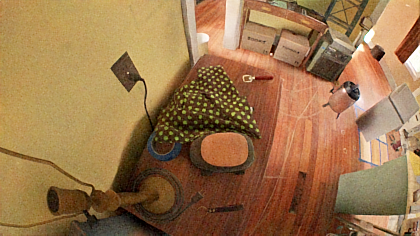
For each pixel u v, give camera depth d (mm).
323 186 1024
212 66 646
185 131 489
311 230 841
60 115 202
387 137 1193
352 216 823
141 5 300
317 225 855
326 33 1272
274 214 952
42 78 140
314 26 1116
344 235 741
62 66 177
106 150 375
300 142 1236
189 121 484
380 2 566
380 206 435
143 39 378
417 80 898
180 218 371
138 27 335
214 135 432
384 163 566
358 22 987
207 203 396
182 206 390
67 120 223
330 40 1182
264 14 1594
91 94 275
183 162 457
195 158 417
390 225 583
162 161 456
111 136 386
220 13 2418
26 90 112
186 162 457
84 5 159
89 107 280
